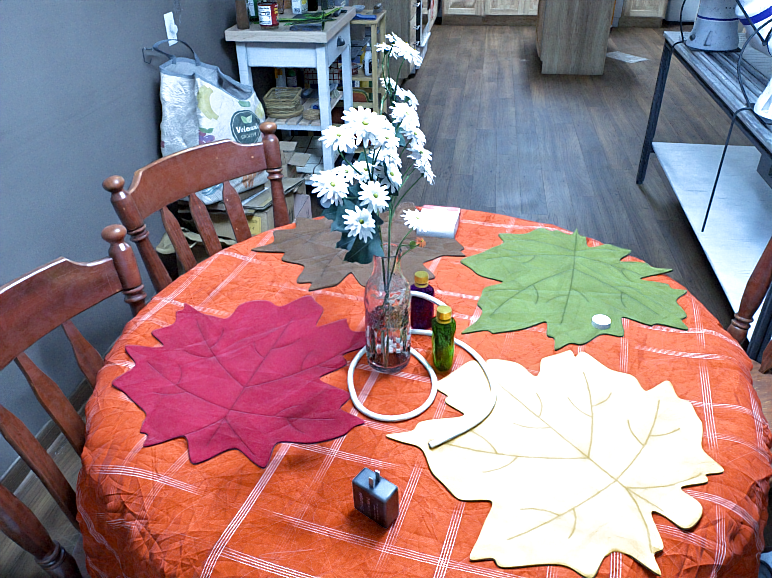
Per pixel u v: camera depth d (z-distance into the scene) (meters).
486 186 3.534
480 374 1.034
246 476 0.866
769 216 2.664
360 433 0.932
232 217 1.729
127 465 0.875
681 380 1.020
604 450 0.893
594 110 4.660
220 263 1.339
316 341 1.114
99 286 1.192
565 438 0.913
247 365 1.061
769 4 1.874
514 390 1.000
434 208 1.476
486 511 0.814
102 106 2.080
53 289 1.134
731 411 0.950
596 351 1.086
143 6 2.283
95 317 2.121
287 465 0.883
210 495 0.833
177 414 0.964
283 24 2.933
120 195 1.405
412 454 0.896
